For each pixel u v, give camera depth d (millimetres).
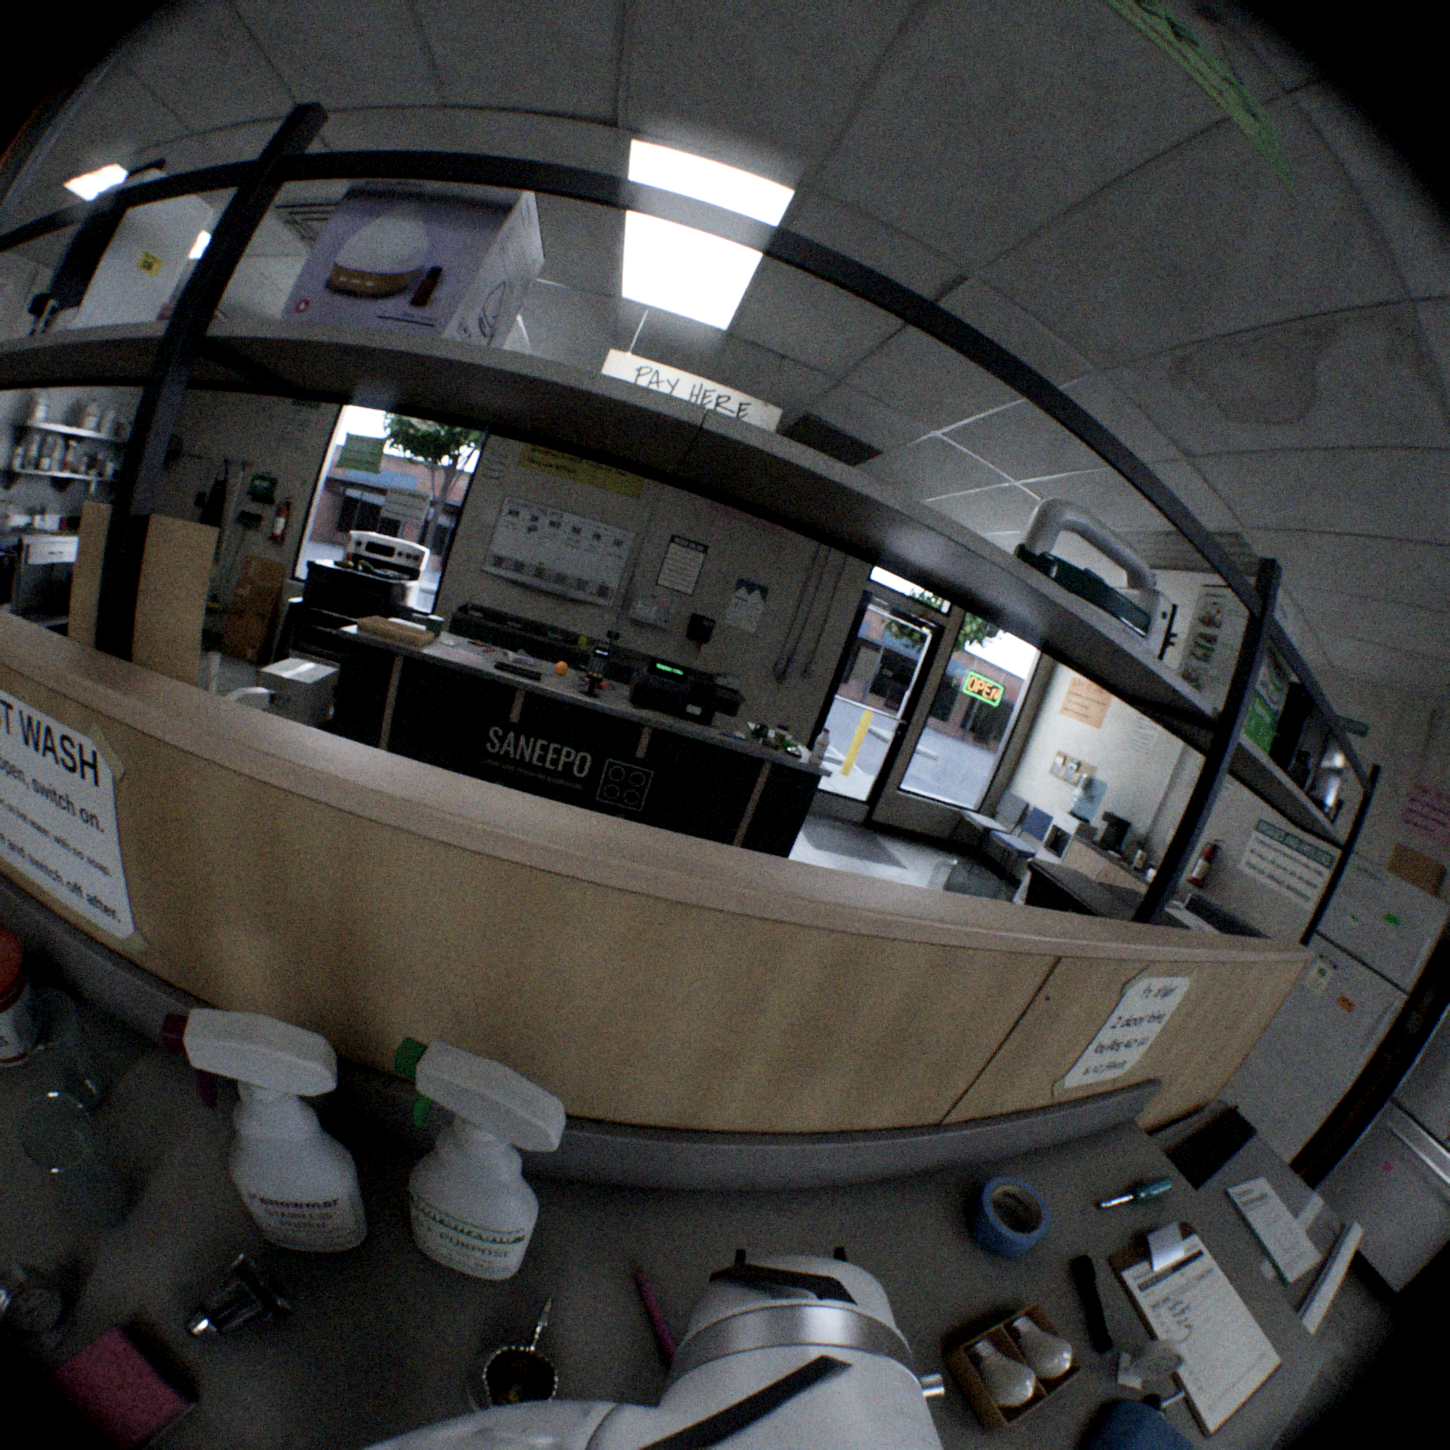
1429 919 882
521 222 323
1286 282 471
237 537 3567
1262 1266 284
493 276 340
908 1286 340
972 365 1741
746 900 352
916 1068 449
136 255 224
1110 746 4173
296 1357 136
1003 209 861
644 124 904
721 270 1688
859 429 2899
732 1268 140
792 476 411
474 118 863
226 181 182
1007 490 2818
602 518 4126
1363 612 1347
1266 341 692
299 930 316
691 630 4420
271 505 3563
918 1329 288
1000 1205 450
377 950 330
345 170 216
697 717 2654
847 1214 430
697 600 4430
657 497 4142
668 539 4253
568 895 338
